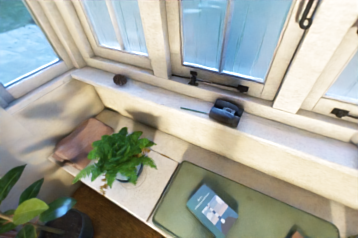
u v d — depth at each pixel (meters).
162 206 0.750
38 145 0.954
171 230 0.685
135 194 0.841
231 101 0.713
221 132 0.847
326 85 0.545
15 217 0.648
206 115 0.708
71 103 1.053
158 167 0.939
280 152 0.748
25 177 0.944
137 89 0.857
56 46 0.922
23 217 0.634
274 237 0.652
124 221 1.144
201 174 0.844
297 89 0.553
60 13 0.853
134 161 0.770
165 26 0.654
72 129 1.114
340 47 0.467
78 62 1.012
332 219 0.735
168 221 0.707
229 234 0.663
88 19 0.864
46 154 1.010
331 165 0.545
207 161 0.954
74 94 1.052
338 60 0.488
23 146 0.888
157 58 0.748
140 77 0.891
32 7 0.785
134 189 0.858
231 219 0.678
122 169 0.711
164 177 0.897
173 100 0.785
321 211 0.758
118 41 0.860
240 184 0.805
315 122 0.599
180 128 0.999
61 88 0.971
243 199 0.751
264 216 0.702
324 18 0.411
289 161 0.758
